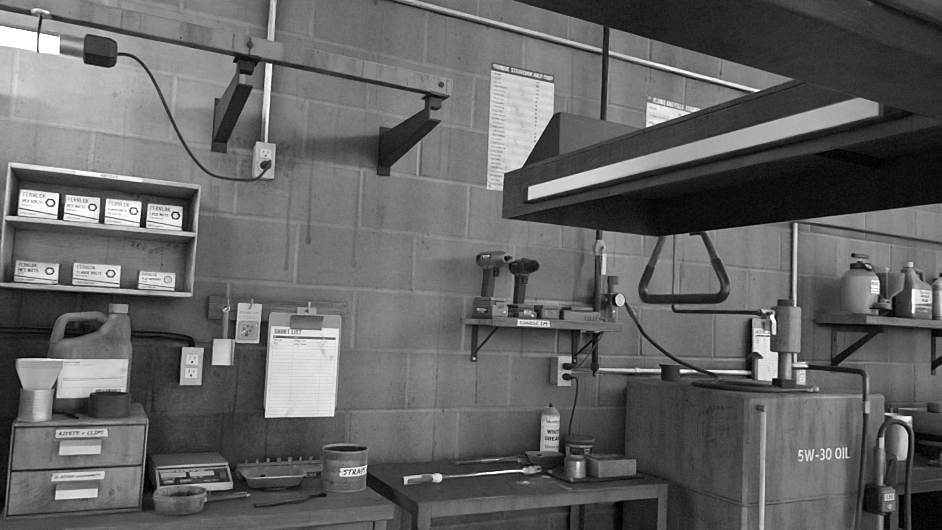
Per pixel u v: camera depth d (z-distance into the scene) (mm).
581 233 2862
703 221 1866
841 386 3528
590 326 2568
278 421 2299
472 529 2593
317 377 2300
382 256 2480
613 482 2313
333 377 2324
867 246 3661
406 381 2504
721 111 1175
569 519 2783
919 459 3175
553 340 2782
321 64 1946
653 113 3053
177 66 2205
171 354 2165
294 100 2363
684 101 3141
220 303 2214
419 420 2517
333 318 2334
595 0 574
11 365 1980
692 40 644
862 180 1480
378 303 2466
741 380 2986
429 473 2317
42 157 2033
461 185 2630
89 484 1682
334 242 2405
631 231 1981
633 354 2956
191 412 2186
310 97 2388
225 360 2186
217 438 2216
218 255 2237
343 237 2420
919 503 3390
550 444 2627
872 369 3639
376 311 2462
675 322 3064
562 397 2790
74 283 1901
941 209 3961
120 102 2129
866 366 3619
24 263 1854
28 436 1642
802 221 3340
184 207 2191
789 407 2382
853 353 3578
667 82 3098
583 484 2263
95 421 1705
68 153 2062
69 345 1806
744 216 1747
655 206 2023
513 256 2718
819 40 631
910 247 3826
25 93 2021
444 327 2575
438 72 2605
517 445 2691
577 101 2879
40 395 1669
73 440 1680
